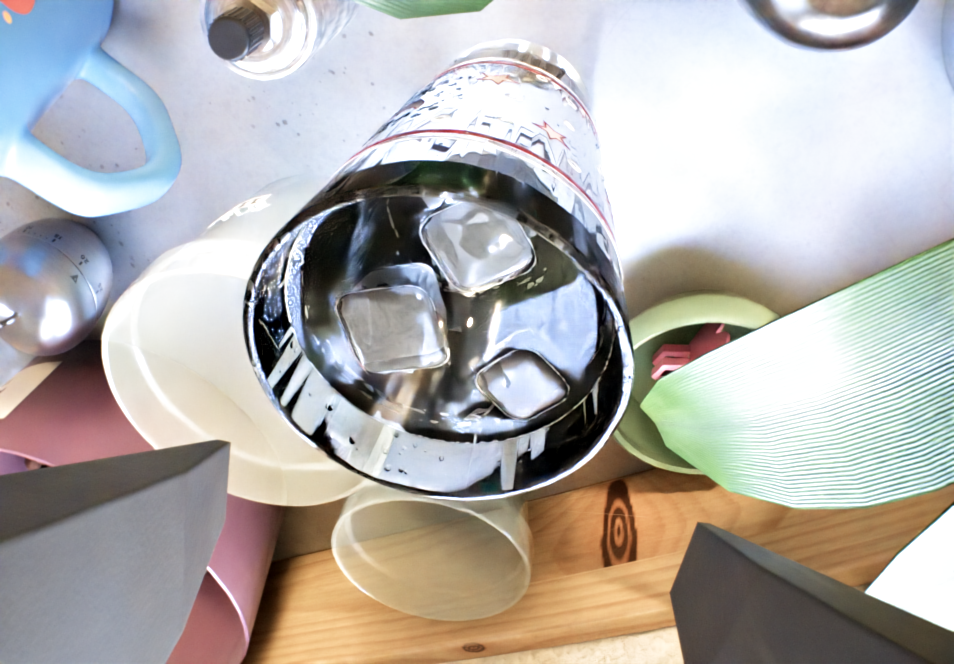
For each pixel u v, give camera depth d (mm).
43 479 51
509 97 202
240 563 365
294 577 470
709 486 360
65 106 312
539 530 396
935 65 247
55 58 235
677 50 262
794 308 318
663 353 323
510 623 357
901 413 181
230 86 297
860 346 173
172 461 64
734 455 212
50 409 340
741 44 257
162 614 63
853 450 191
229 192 328
